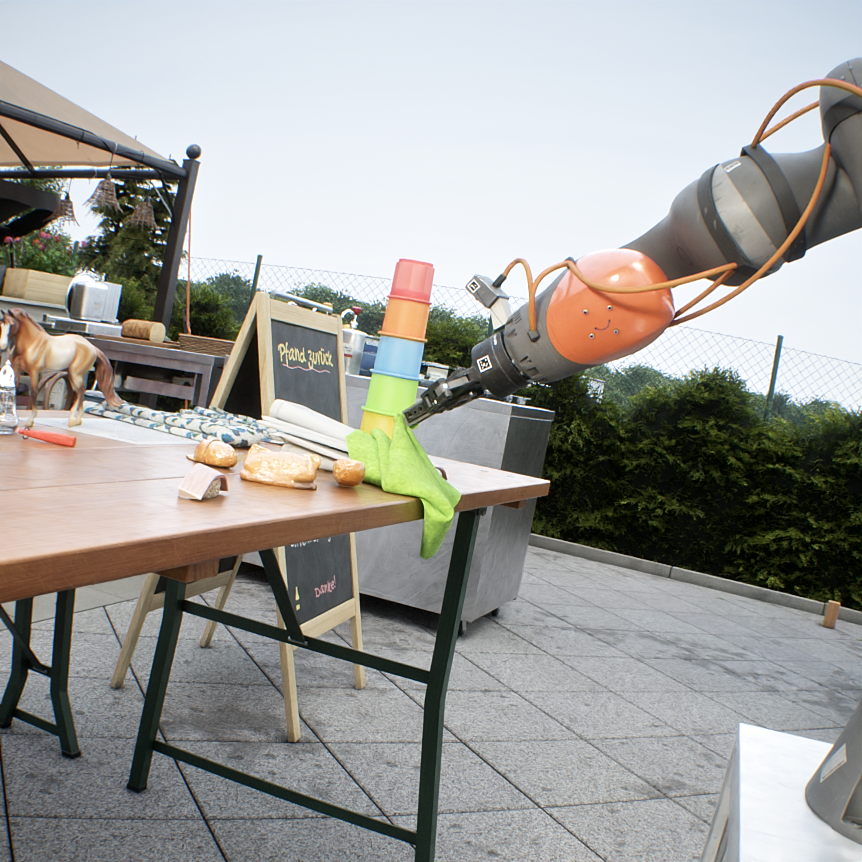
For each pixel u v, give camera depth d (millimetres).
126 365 4125
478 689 3091
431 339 6771
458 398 1222
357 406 3653
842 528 5928
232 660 2915
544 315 1122
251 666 2895
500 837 2060
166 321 6390
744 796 906
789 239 967
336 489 1120
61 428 1262
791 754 1058
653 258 1154
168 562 706
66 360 1237
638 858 2057
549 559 5898
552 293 1121
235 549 795
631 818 2272
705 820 2327
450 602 1650
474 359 1188
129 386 4123
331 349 2700
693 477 6327
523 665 3463
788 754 1056
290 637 1773
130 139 5937
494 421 3481
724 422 6263
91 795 1869
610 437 6523
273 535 852
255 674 2830
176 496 872
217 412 1719
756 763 1009
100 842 1694
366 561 3709
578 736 2824
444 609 1655
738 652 4286
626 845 2116
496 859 1954
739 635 4676
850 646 4903
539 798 2307
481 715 2844
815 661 4394
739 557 6351
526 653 3634
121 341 4048
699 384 6214
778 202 972
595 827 2189
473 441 3516
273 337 2307
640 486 6418
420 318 1668
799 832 833
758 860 763
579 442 6521
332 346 2708
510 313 1200
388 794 2183
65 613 1968
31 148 6393
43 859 1583
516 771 2456
